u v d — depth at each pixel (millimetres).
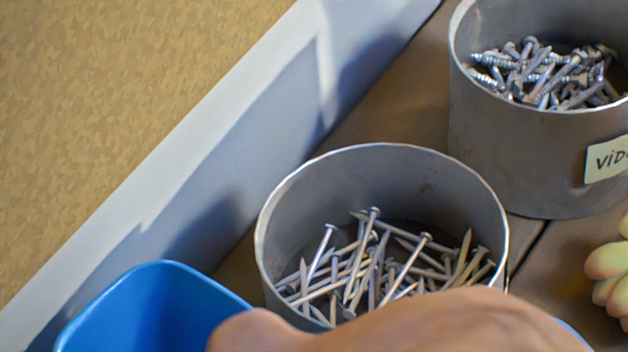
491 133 602
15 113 397
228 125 589
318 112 661
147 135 464
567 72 630
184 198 579
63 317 529
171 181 564
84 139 432
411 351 181
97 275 540
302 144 659
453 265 573
